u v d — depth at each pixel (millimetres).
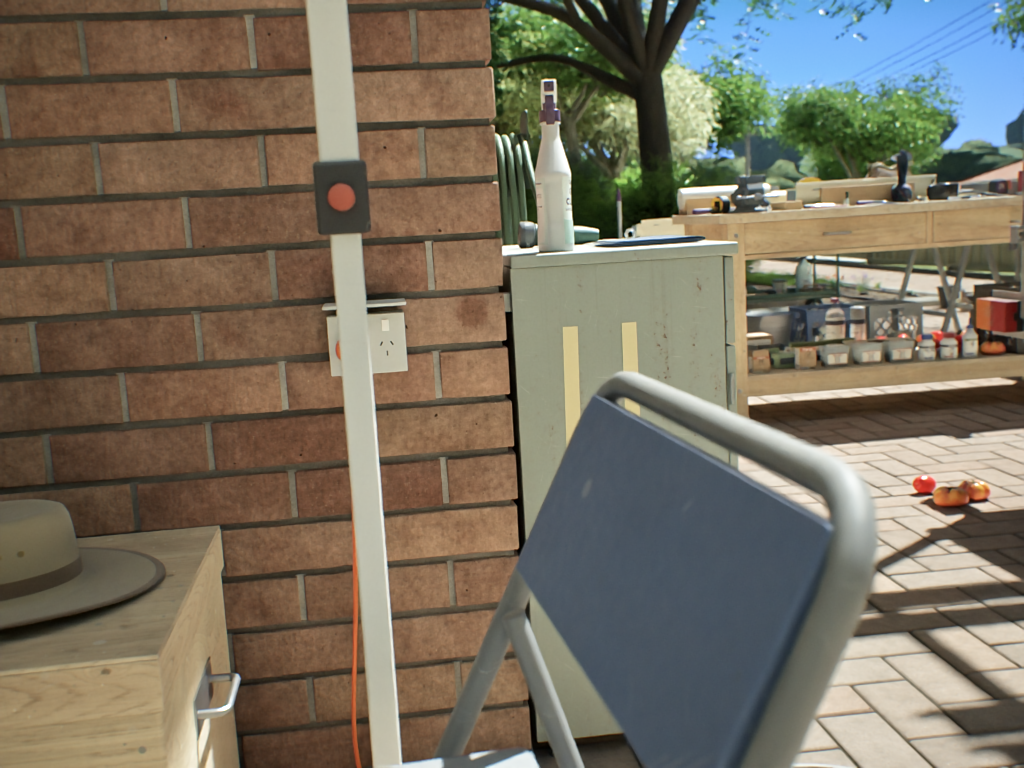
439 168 1714
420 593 1809
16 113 1632
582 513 796
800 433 4457
